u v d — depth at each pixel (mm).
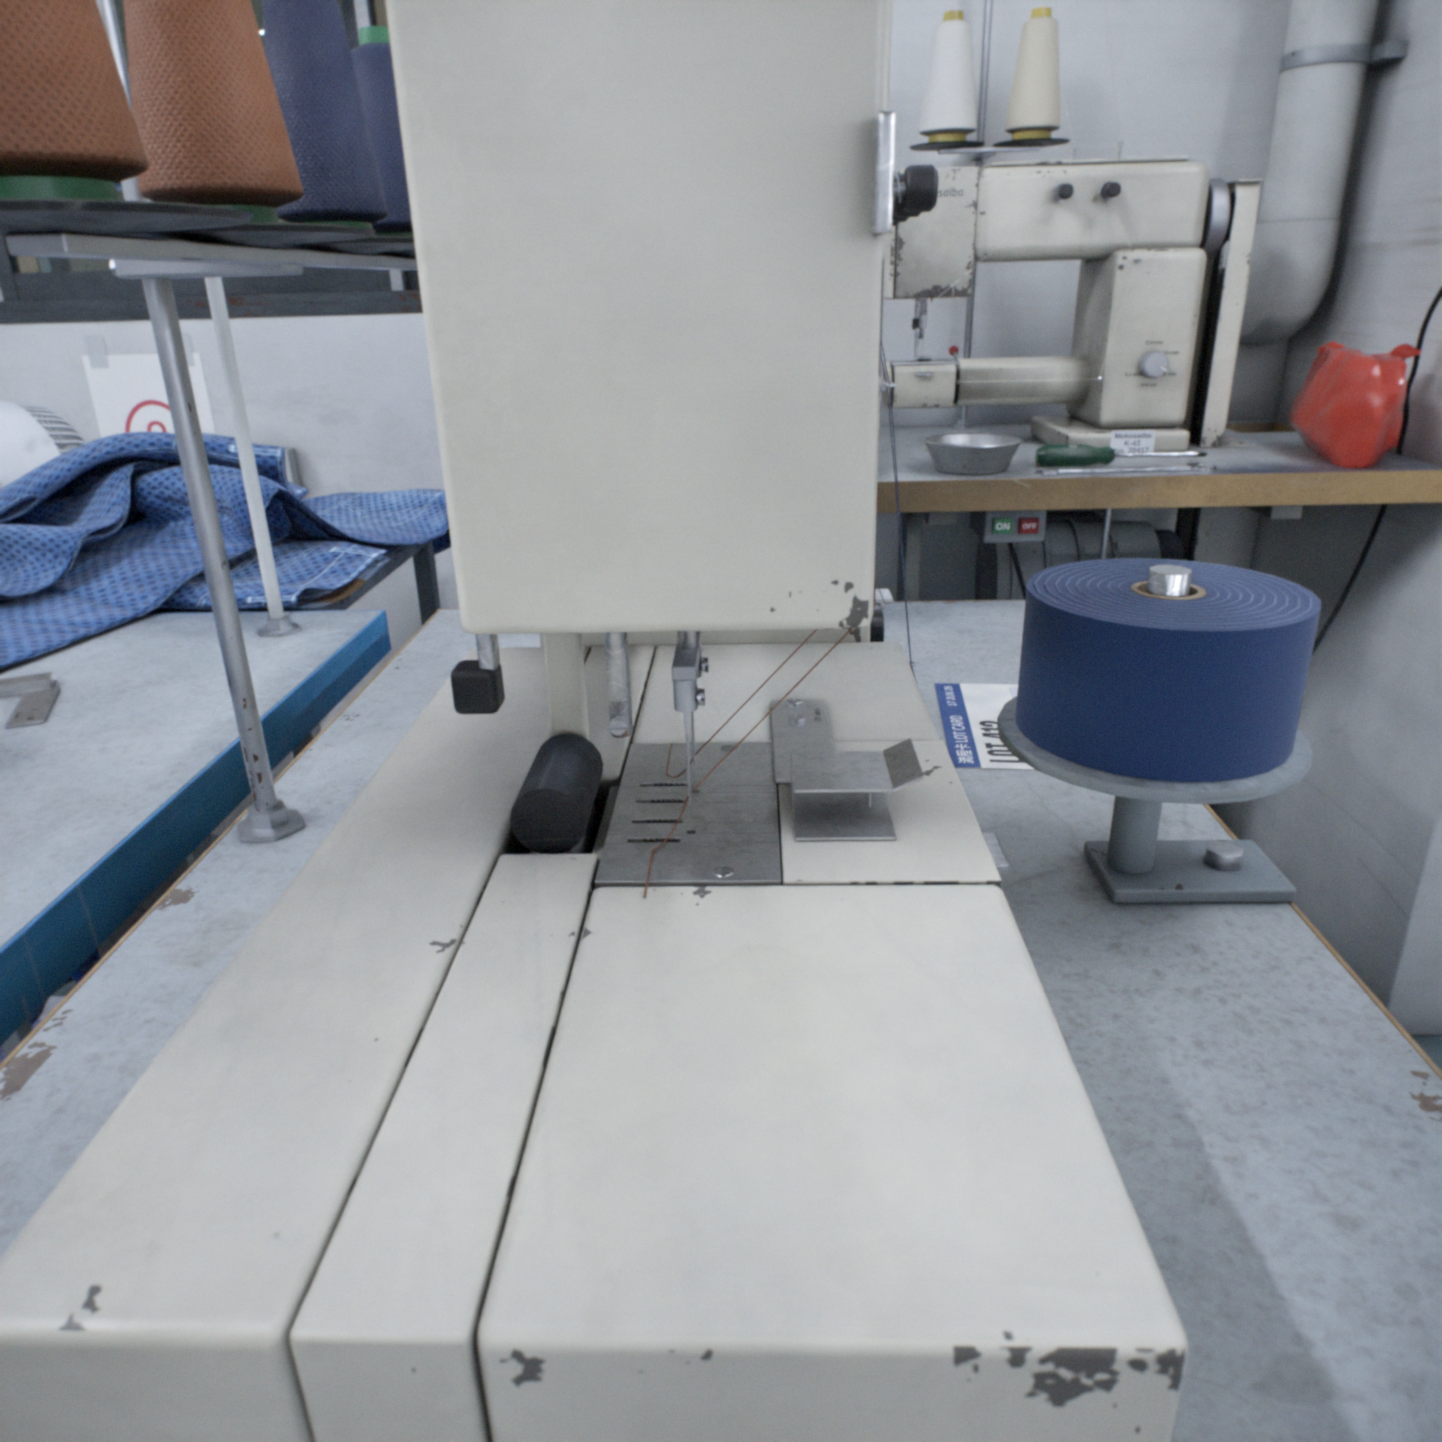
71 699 802
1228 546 1938
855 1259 207
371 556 1136
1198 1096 386
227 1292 204
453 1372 197
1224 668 422
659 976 294
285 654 890
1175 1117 377
